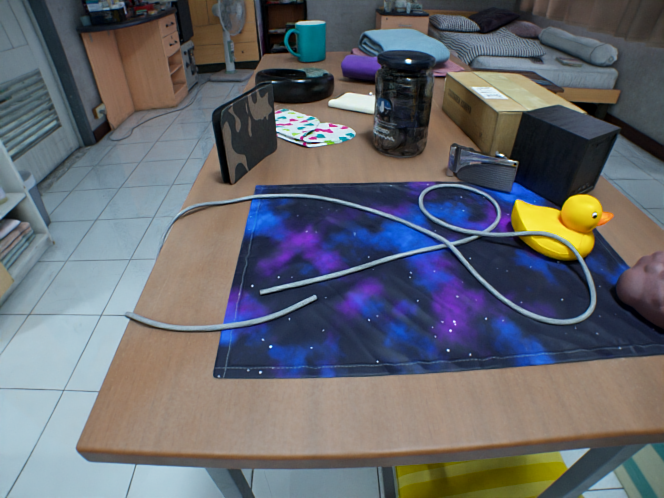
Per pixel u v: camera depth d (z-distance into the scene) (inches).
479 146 21.34
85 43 88.57
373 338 11.35
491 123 19.61
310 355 10.93
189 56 126.54
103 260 59.27
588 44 98.35
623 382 9.80
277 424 9.34
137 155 89.85
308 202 17.13
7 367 43.27
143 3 99.88
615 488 32.10
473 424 9.17
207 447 8.84
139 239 63.41
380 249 14.51
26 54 75.36
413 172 19.23
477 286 12.92
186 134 98.60
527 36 126.47
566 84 97.03
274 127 20.59
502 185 17.37
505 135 19.63
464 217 16.09
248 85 32.03
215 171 19.72
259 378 10.37
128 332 11.60
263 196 17.34
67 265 58.43
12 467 34.27
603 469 16.62
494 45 105.04
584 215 12.86
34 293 53.45
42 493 32.51
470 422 9.22
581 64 94.96
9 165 52.63
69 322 49.09
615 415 9.08
